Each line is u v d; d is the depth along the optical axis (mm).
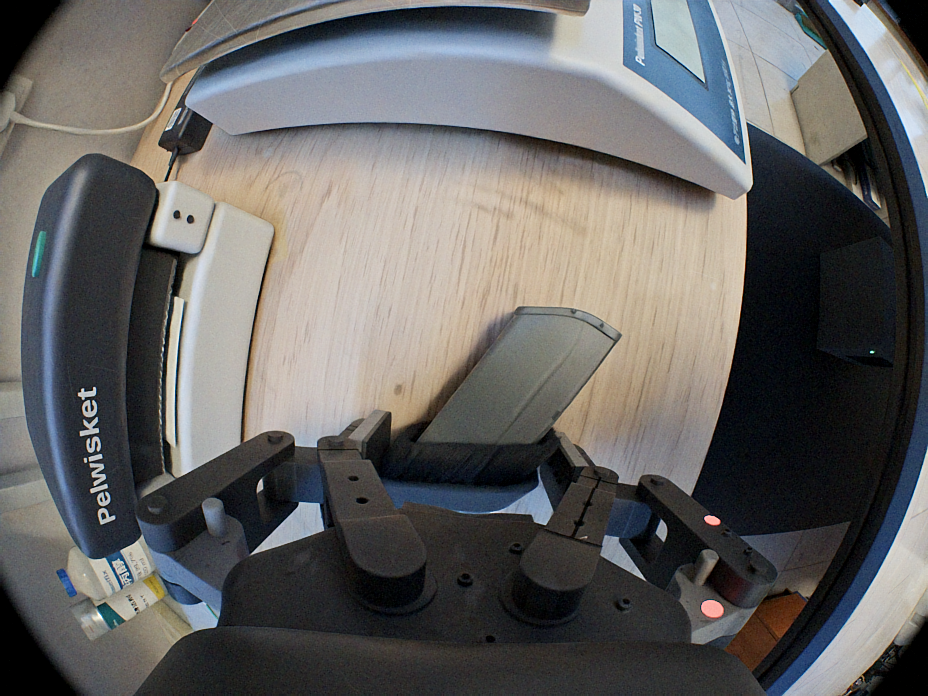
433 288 154
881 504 67
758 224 629
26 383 51
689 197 137
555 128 121
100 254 61
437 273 153
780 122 786
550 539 50
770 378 627
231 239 129
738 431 640
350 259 159
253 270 151
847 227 562
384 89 113
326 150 163
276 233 166
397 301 156
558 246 146
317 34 94
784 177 607
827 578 85
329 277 161
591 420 144
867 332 394
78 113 97
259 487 169
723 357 135
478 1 63
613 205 143
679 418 138
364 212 159
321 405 162
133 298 88
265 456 74
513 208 149
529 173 148
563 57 81
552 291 147
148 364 102
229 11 71
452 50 87
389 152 157
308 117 139
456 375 152
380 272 157
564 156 146
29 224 87
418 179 155
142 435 98
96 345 66
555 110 108
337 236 161
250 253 145
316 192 163
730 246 134
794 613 548
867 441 539
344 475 67
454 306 152
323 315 161
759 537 809
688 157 106
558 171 146
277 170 167
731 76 100
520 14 83
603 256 144
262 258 155
